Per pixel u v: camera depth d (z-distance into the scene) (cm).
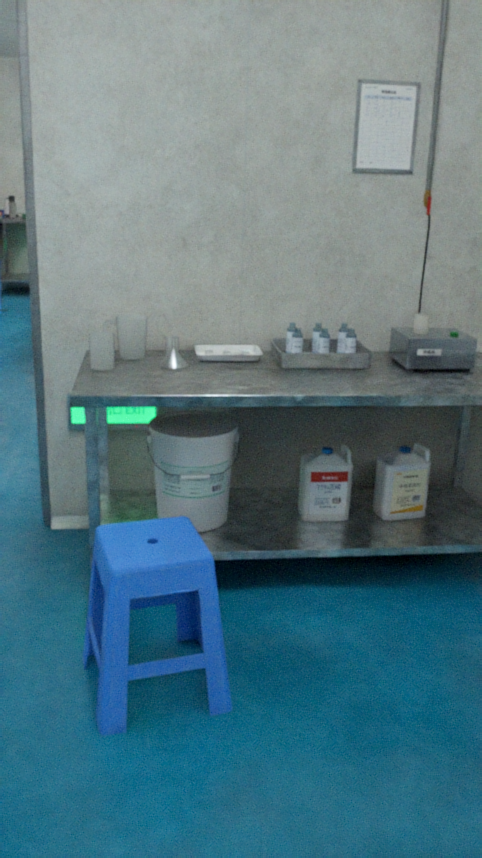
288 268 293.5
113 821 170.8
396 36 271.0
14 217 873.0
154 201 280.1
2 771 184.1
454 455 320.0
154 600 229.8
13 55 873.4
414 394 244.8
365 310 302.1
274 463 318.7
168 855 162.4
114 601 190.7
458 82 278.3
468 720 207.0
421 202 291.0
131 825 169.9
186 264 288.7
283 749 194.7
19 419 451.0
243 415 310.5
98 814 172.5
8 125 908.8
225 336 299.2
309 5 264.6
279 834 168.7
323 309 300.1
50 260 282.7
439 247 297.3
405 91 276.8
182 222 283.6
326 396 241.4
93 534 252.0
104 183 276.2
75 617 250.7
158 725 202.0
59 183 274.4
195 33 263.6
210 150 276.6
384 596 269.2
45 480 309.4
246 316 297.6
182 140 274.4
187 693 215.2
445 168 287.8
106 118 269.2
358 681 222.5
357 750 195.0
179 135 273.8
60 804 174.9
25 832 166.8
